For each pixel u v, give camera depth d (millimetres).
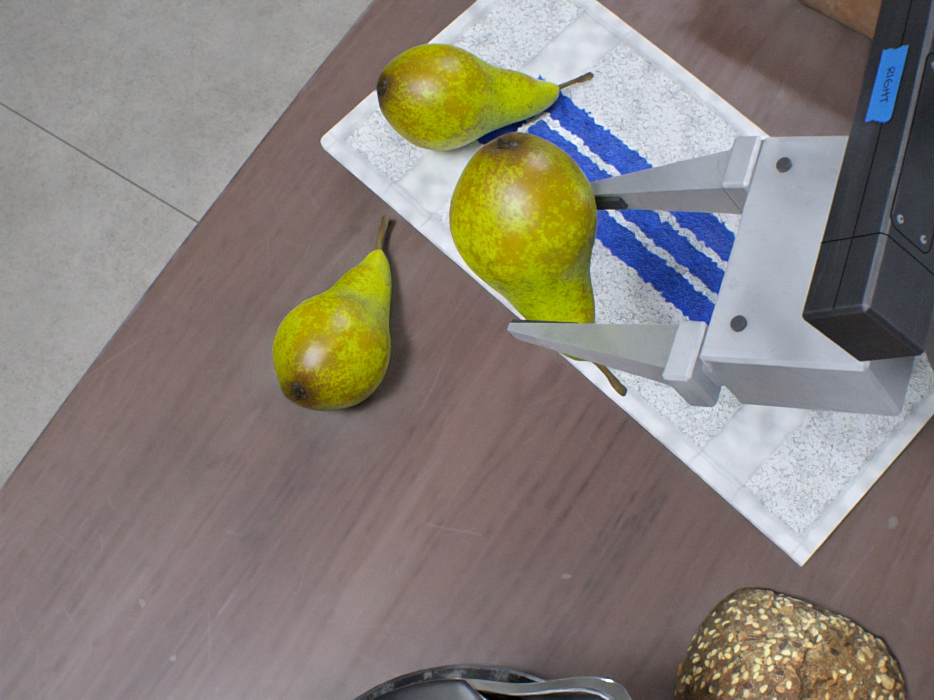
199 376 789
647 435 771
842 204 439
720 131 823
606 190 606
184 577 753
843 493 753
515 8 853
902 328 419
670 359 539
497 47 845
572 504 760
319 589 749
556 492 762
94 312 1537
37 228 1572
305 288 804
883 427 764
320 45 1635
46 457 776
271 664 737
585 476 765
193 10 1656
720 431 766
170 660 739
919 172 431
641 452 768
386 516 761
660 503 759
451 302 798
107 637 744
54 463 775
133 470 773
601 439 771
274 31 1643
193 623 745
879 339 425
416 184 817
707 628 716
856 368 487
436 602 745
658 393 774
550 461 768
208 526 762
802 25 850
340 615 745
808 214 526
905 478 759
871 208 427
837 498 752
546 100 816
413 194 815
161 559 757
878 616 735
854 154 445
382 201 819
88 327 1532
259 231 816
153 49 1641
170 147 1598
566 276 585
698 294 791
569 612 742
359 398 749
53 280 1551
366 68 848
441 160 822
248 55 1634
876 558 745
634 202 603
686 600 742
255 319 799
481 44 846
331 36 1638
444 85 773
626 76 836
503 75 800
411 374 786
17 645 743
